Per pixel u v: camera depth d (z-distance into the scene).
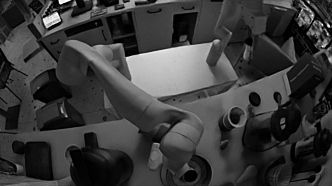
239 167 0.469
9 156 1.400
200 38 1.737
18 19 3.490
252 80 1.600
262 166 0.431
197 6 1.284
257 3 0.246
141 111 0.251
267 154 0.454
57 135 0.669
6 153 1.425
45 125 1.122
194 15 1.493
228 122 0.515
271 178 0.324
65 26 1.202
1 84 1.614
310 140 0.260
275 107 0.568
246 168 0.456
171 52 1.061
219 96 0.674
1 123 1.728
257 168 0.435
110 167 0.329
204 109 0.653
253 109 0.599
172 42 1.897
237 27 1.617
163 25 1.464
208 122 0.617
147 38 1.596
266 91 0.631
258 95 0.616
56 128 1.284
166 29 1.522
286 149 0.420
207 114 0.637
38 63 2.318
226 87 1.011
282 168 0.323
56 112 1.198
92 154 0.331
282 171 0.319
